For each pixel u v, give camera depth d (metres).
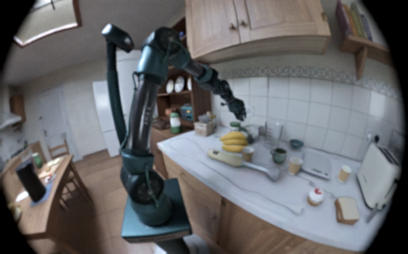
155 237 0.301
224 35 0.541
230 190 0.392
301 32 0.259
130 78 1.504
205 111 1.128
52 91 1.294
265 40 0.409
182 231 0.329
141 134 0.300
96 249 0.471
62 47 0.764
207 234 0.747
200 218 0.730
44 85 1.061
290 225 0.205
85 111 2.085
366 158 0.151
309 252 0.148
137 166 0.283
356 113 0.270
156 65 0.279
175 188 0.536
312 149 0.539
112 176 1.682
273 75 0.655
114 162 2.125
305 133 0.582
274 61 0.621
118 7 0.705
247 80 0.817
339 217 0.120
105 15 0.734
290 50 0.458
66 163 0.721
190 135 0.959
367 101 0.185
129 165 0.279
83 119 2.078
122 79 1.426
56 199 0.363
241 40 0.478
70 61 1.328
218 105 1.109
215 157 0.572
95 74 2.059
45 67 0.817
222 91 0.540
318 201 0.210
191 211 0.822
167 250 0.415
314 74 0.443
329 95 0.404
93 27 0.833
